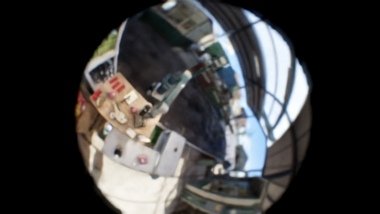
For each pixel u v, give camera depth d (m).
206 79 3.279
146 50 1.119
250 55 2.755
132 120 0.506
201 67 2.806
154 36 1.214
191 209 1.074
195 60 4.160
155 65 1.464
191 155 2.166
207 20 0.741
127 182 0.460
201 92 3.702
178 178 1.476
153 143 1.118
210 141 3.625
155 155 0.845
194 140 2.458
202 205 0.783
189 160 2.033
